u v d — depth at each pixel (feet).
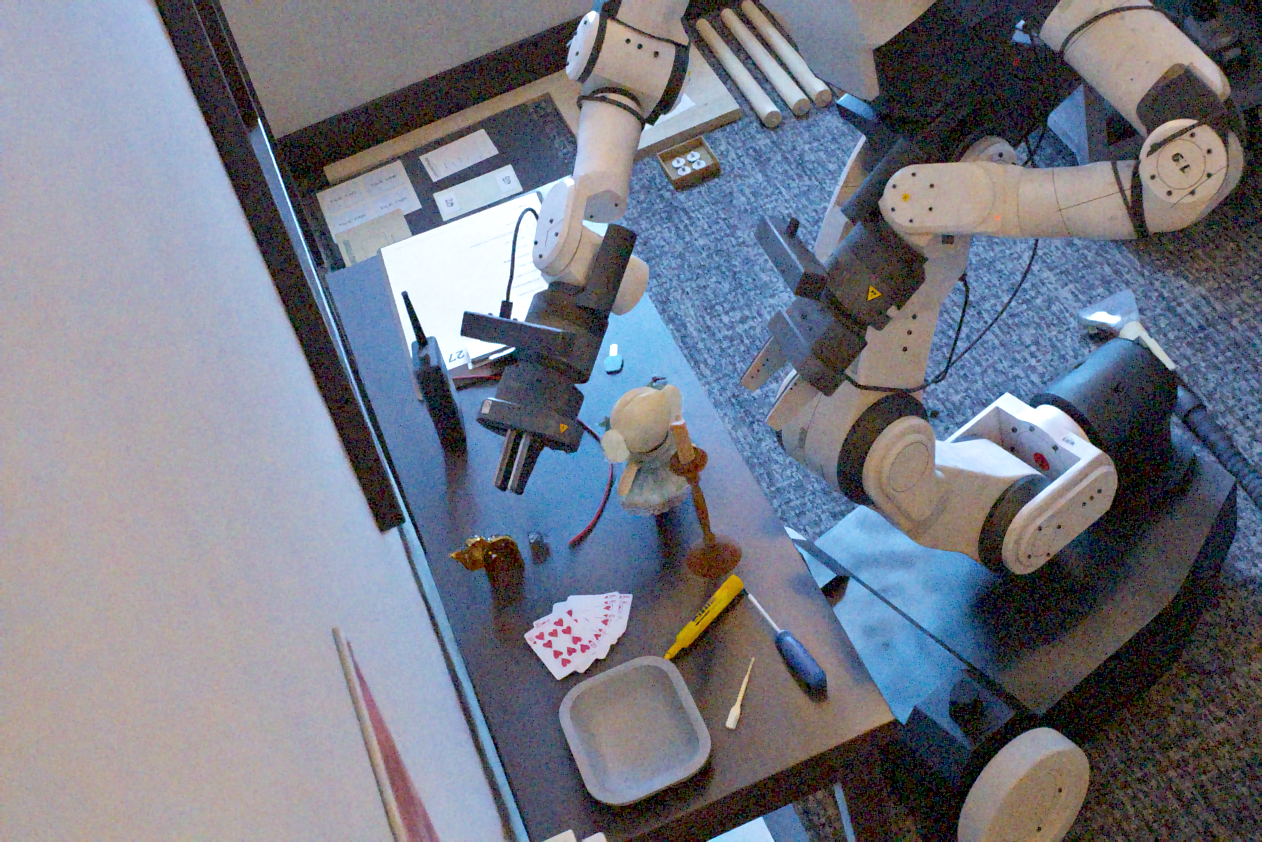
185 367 2.037
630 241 6.904
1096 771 8.790
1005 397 9.005
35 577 0.958
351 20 13.200
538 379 6.862
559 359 6.847
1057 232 6.169
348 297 8.236
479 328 6.751
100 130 2.116
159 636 1.245
